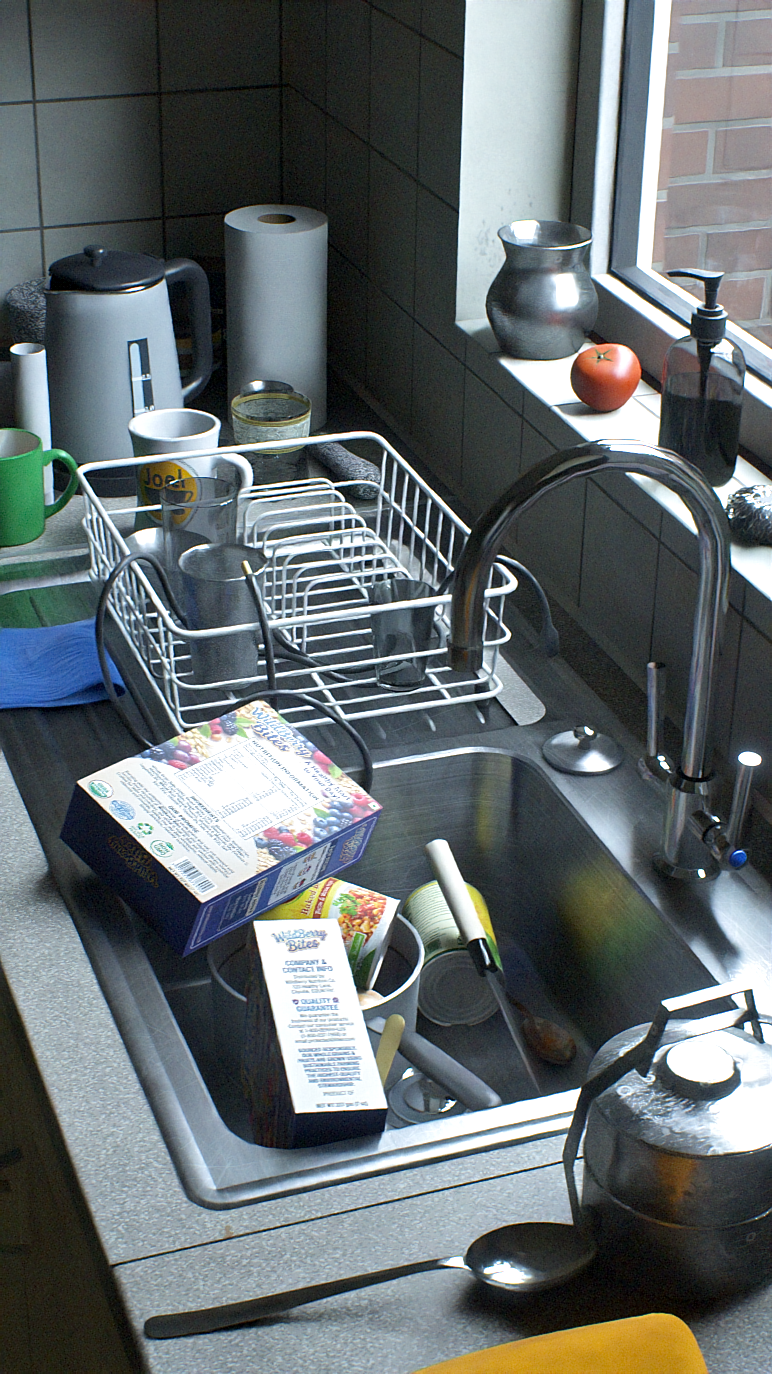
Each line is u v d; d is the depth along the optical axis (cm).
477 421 226.7
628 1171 127.5
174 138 267.4
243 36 264.7
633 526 195.0
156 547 210.3
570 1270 131.3
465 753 186.4
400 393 247.5
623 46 214.7
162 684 196.6
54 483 232.3
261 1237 134.3
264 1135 153.6
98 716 191.3
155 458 209.4
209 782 169.8
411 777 185.5
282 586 199.1
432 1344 126.8
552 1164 140.8
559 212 226.6
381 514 229.0
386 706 193.8
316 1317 128.5
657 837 174.5
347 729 181.7
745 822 161.3
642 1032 134.0
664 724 191.0
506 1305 129.6
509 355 219.5
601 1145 129.1
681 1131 125.9
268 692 178.8
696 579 184.9
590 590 205.9
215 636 178.2
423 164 230.4
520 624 206.5
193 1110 144.3
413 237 236.4
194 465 215.1
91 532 223.8
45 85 259.3
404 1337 127.2
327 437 214.6
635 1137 126.0
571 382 205.7
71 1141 141.7
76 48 258.6
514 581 186.9
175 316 257.9
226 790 169.7
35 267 268.8
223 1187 137.8
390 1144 141.7
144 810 165.2
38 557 218.4
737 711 181.4
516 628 206.1
